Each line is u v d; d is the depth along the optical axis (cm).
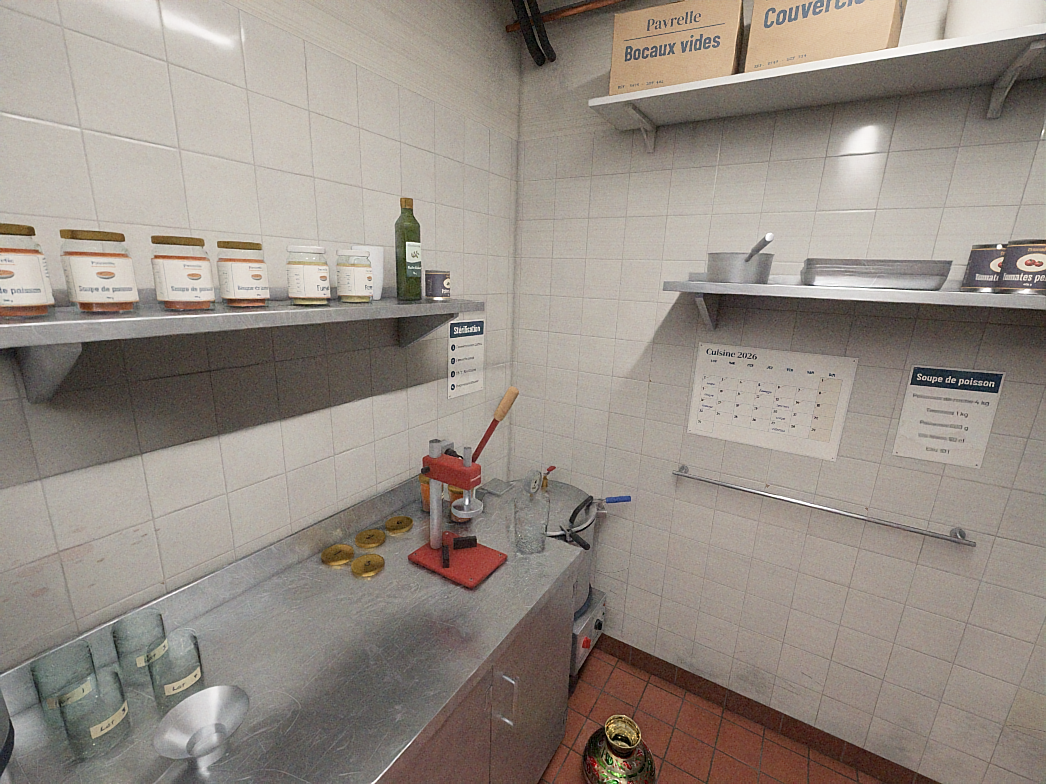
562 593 137.4
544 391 205.4
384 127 132.9
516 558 136.5
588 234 180.7
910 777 159.2
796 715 175.5
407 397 158.6
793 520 162.5
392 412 153.8
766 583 171.6
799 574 165.0
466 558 133.2
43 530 84.8
